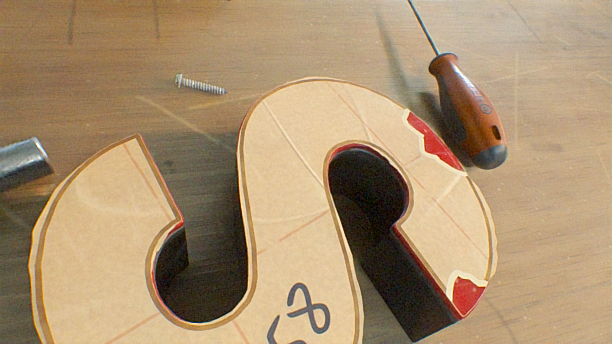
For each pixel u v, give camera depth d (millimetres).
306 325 121
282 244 133
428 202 155
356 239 186
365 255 183
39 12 218
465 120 215
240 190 140
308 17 266
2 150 153
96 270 116
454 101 222
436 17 300
